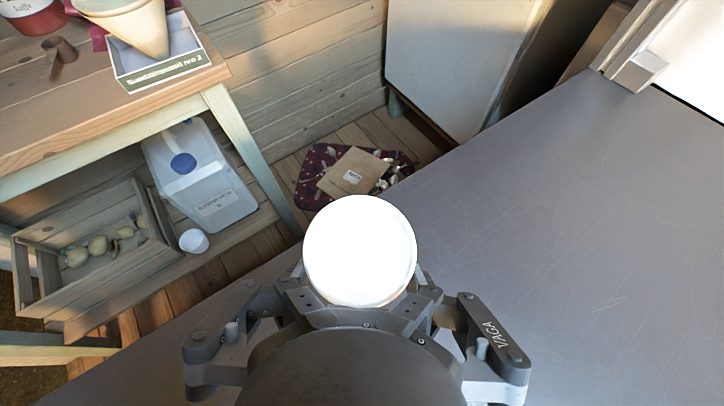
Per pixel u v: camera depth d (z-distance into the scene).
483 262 0.315
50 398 0.269
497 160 0.379
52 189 0.884
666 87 0.426
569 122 0.405
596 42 0.630
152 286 0.894
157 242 0.815
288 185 1.312
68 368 0.990
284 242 1.181
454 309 0.156
